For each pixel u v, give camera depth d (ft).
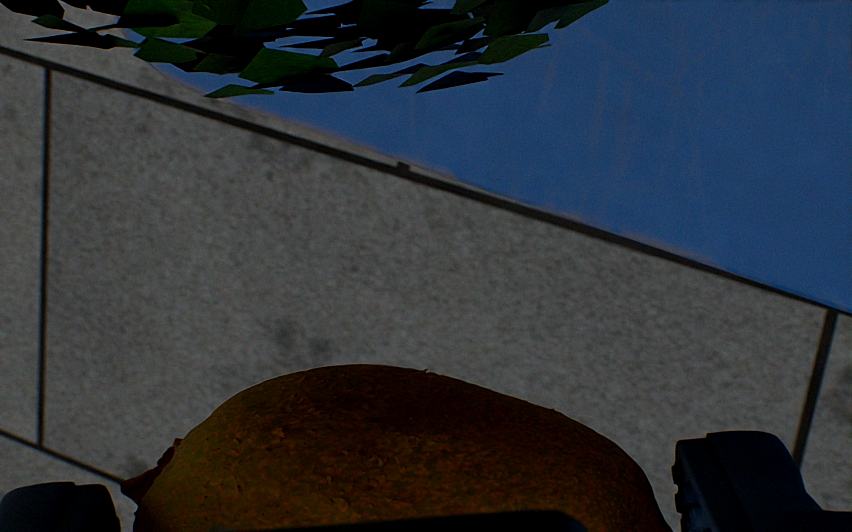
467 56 1.041
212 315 5.548
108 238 5.646
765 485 0.804
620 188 1.619
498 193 1.686
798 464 4.740
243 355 5.544
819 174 1.523
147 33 0.934
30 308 5.921
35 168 5.693
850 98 1.487
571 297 4.900
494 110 1.654
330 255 5.247
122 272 5.667
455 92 1.668
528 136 1.647
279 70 0.964
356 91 1.720
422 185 5.008
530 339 5.012
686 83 1.553
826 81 1.492
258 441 0.834
